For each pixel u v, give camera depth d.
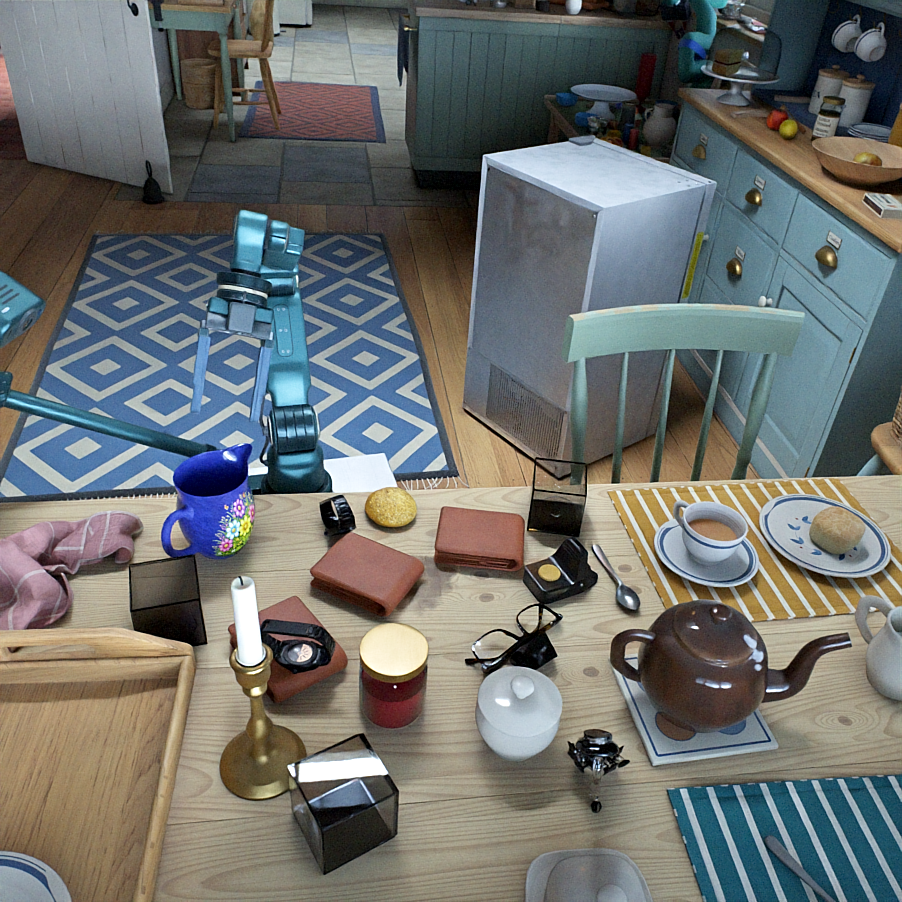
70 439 2.589
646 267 2.326
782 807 0.882
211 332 3.200
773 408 2.603
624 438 2.719
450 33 4.234
